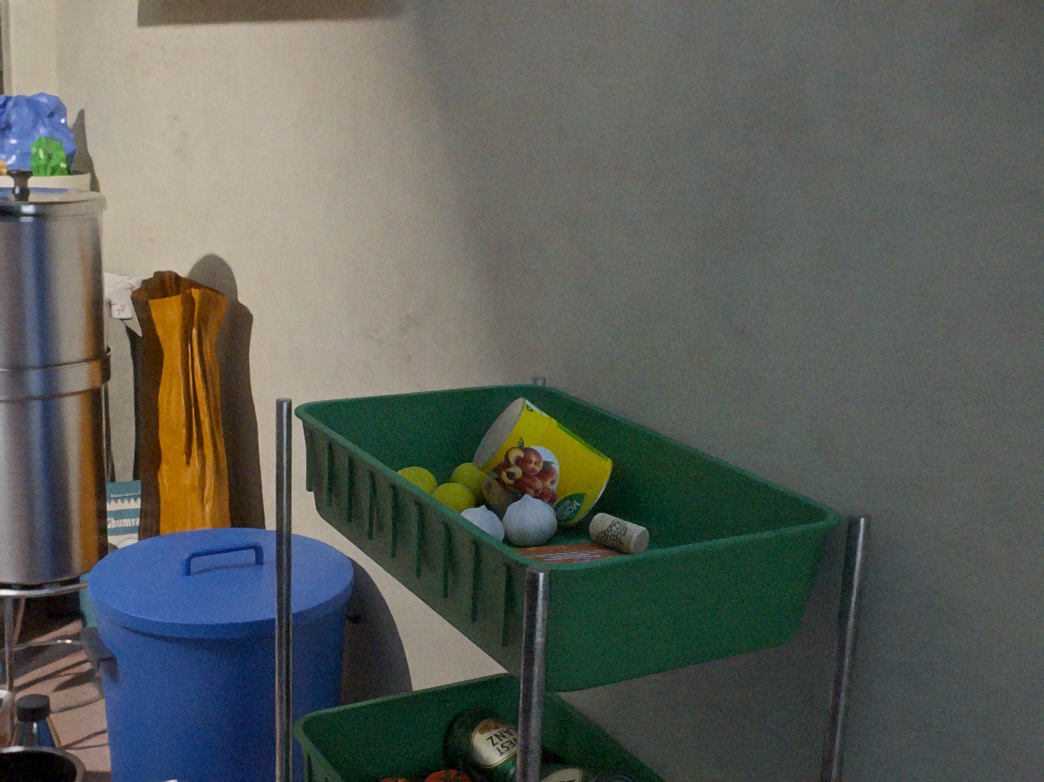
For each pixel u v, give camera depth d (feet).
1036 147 2.724
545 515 3.769
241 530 6.341
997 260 2.834
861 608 3.282
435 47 5.046
